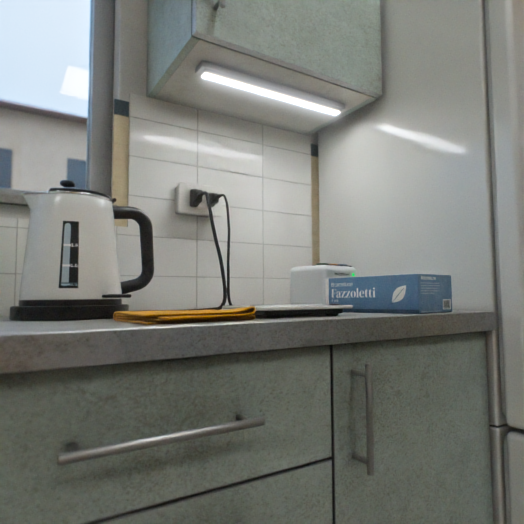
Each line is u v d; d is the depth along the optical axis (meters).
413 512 0.745
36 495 0.447
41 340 0.441
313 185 1.426
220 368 0.567
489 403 0.892
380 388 0.721
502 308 0.877
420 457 0.763
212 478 0.551
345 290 0.912
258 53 0.939
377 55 1.142
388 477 0.718
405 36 1.112
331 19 1.060
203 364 0.555
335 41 1.063
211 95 1.127
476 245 0.928
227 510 0.560
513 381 0.852
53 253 0.707
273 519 0.596
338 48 1.067
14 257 0.948
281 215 1.340
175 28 0.956
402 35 1.120
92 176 1.114
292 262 1.351
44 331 0.453
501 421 0.882
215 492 0.553
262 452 0.593
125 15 1.123
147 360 0.498
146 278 0.835
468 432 0.842
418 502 0.753
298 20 1.003
